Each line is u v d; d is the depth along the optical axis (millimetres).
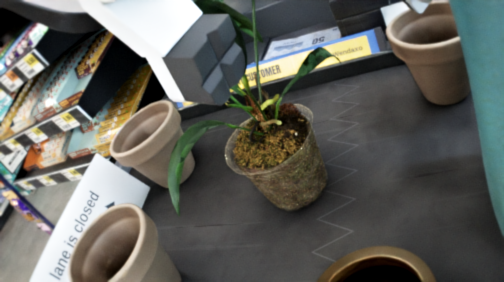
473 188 314
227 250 404
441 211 316
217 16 89
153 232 346
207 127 308
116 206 382
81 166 848
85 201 481
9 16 979
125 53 847
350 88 522
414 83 465
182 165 257
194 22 90
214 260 401
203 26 87
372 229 340
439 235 299
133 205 368
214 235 430
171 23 85
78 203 472
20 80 686
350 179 400
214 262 399
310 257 349
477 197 305
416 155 379
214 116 640
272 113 370
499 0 96
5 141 879
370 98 485
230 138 567
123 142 537
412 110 431
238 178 489
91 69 831
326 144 460
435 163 359
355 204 372
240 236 411
